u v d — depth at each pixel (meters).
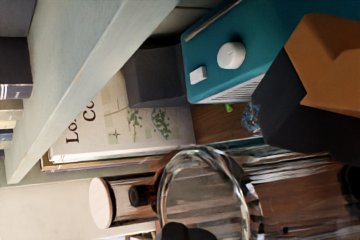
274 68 0.053
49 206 0.742
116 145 0.577
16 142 0.475
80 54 0.179
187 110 0.627
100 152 0.568
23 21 0.283
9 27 0.289
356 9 0.223
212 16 0.340
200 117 0.604
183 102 0.590
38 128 0.310
